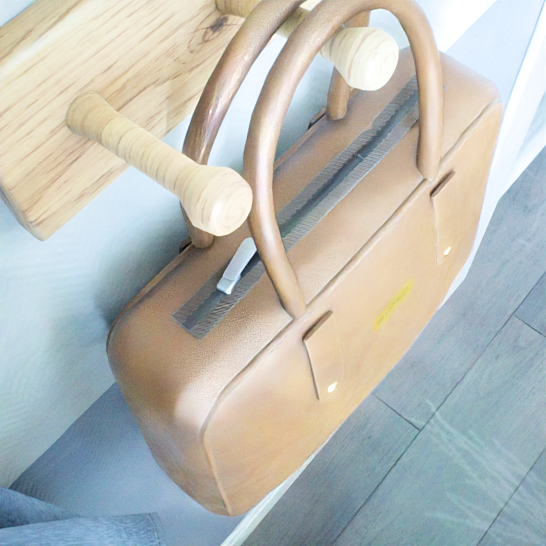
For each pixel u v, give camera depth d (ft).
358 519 4.205
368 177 1.300
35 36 0.800
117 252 1.297
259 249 1.022
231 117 1.330
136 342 1.159
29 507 1.032
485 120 1.382
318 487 4.297
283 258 1.036
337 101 1.337
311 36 0.869
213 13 1.006
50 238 1.119
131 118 1.002
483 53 2.328
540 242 5.006
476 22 2.093
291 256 1.215
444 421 4.453
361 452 4.383
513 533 4.141
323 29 0.873
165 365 1.133
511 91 2.943
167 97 1.038
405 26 1.042
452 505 4.223
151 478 2.236
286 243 1.226
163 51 0.970
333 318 1.213
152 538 1.280
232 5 0.981
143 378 1.153
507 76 2.746
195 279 1.207
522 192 5.199
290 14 0.910
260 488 1.497
